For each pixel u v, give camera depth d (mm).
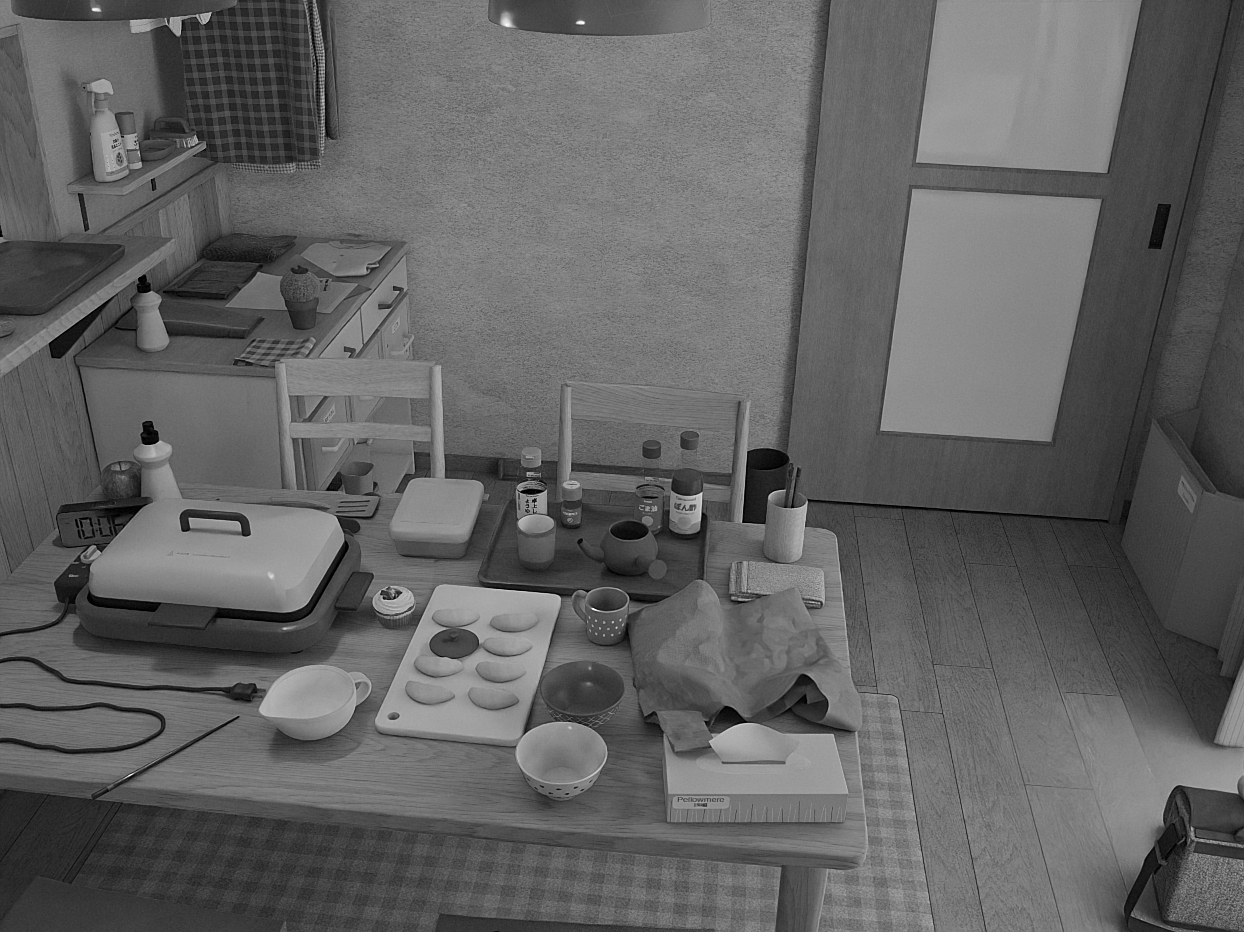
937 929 2259
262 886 2312
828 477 3665
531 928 1695
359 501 2219
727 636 1876
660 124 3263
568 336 3585
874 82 3109
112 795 1569
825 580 2028
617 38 3168
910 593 3271
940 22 3035
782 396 3603
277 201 3482
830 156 3211
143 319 2689
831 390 3530
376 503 2205
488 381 3684
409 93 3294
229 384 2699
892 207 3258
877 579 3329
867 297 3385
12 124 2486
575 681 1719
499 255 3489
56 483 2663
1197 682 2943
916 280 3360
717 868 2380
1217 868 2172
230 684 1749
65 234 2639
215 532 1864
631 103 3244
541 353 3621
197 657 1803
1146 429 3528
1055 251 3279
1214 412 3341
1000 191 3204
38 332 2137
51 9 1359
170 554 1807
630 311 3527
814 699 1723
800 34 3115
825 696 1682
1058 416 3490
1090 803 2564
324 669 1703
